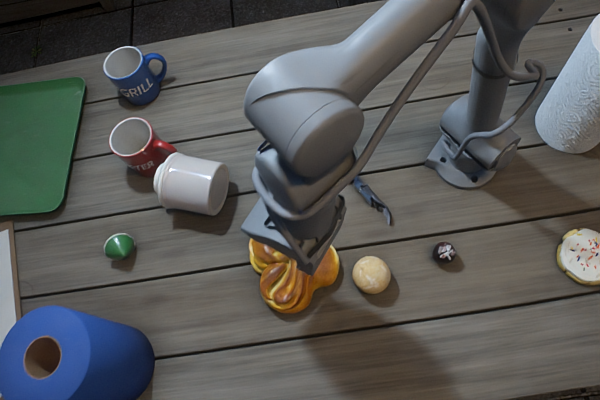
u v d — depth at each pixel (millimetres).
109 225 834
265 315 738
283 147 312
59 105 953
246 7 2024
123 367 630
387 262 747
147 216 832
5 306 794
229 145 869
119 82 854
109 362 593
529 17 371
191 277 778
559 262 703
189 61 959
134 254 806
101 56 996
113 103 941
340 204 529
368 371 688
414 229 763
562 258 697
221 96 915
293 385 693
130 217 835
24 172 899
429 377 674
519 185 770
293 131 302
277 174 363
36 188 881
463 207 768
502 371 665
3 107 972
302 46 939
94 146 905
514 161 788
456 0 315
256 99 318
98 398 598
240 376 707
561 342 669
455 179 773
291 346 715
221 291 762
